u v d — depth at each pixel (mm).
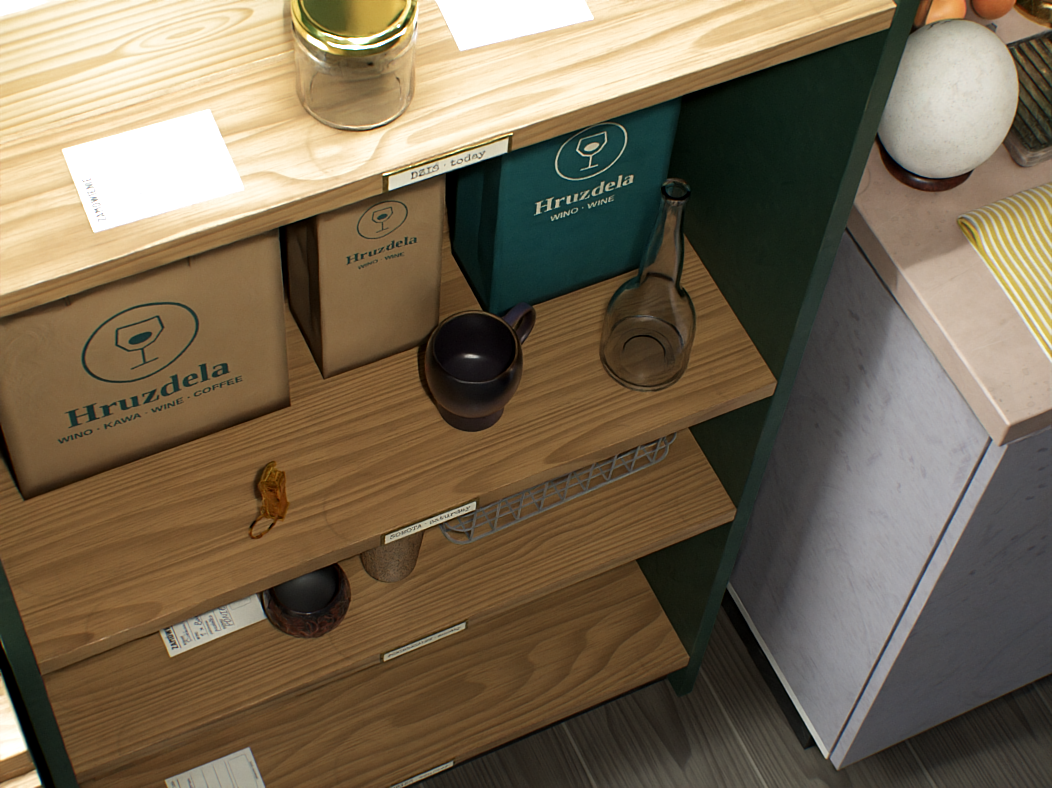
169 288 1579
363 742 2289
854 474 2000
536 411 1825
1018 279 1739
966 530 1832
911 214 1782
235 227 1292
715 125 1801
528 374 1848
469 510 1781
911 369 1810
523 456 1797
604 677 2357
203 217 1284
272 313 1676
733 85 1738
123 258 1265
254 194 1298
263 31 1334
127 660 1926
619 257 1893
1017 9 1936
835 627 2179
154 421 1726
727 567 2193
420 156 1326
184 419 1746
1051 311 1722
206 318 1638
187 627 1949
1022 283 1736
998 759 2464
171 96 1340
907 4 1441
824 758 2448
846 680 2200
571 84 1372
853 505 2027
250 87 1350
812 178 1656
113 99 1321
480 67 1375
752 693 2491
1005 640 2201
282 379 1766
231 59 1342
